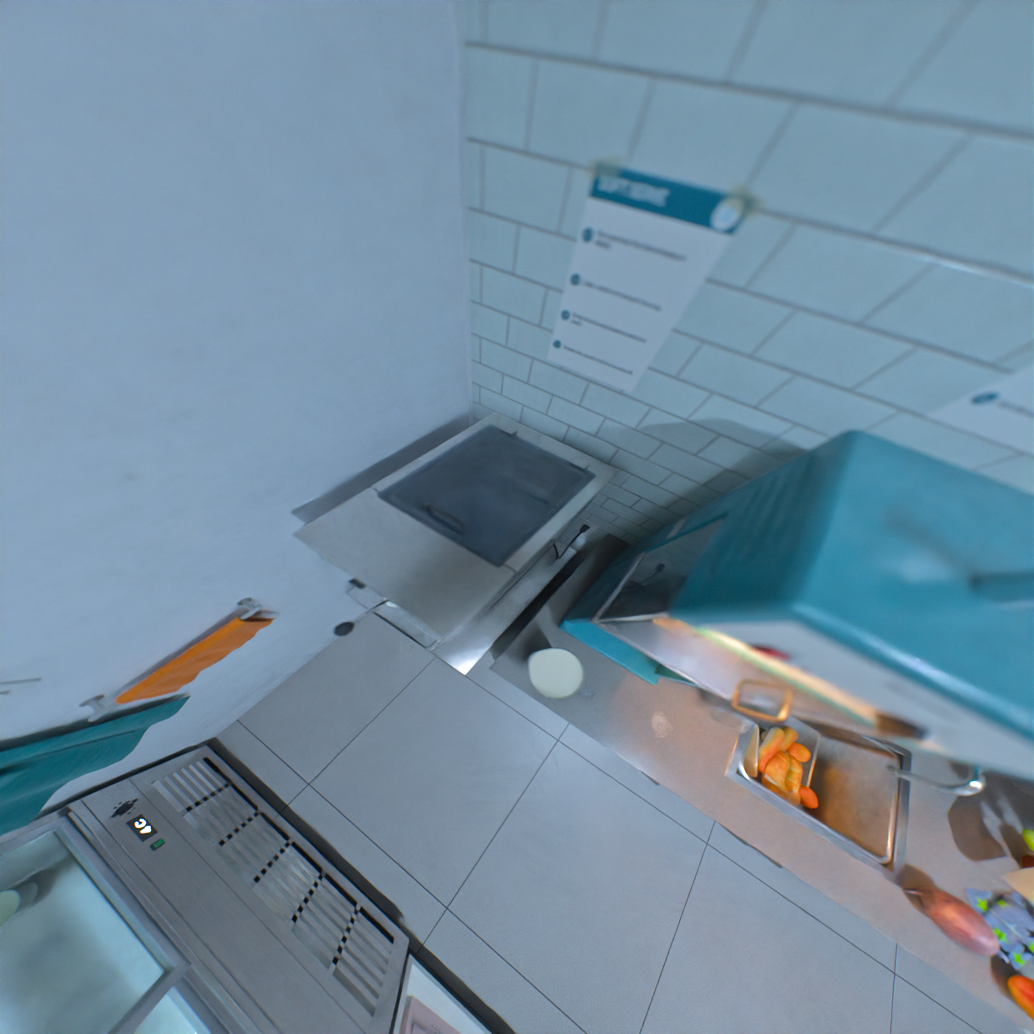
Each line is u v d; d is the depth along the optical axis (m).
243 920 0.822
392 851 1.195
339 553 0.545
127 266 0.298
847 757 0.874
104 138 0.246
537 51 0.324
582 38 0.303
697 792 0.715
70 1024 0.653
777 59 0.261
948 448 0.411
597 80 0.319
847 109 0.263
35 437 0.333
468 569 0.552
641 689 0.825
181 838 0.908
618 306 0.481
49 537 0.405
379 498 0.618
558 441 0.829
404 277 0.505
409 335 0.592
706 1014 1.055
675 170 0.340
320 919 0.929
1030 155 0.240
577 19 0.296
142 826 0.876
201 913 0.786
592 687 0.816
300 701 1.430
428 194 0.444
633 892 1.196
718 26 0.263
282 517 0.690
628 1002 1.053
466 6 0.324
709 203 0.346
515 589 1.245
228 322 0.383
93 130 0.241
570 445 0.817
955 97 0.237
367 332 0.526
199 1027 0.649
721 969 1.112
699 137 0.314
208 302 0.357
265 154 0.311
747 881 1.244
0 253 0.249
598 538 1.176
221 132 0.283
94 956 0.701
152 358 0.356
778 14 0.247
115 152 0.254
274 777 1.278
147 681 0.679
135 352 0.343
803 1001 1.090
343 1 0.281
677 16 0.269
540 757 1.401
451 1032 0.916
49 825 0.774
